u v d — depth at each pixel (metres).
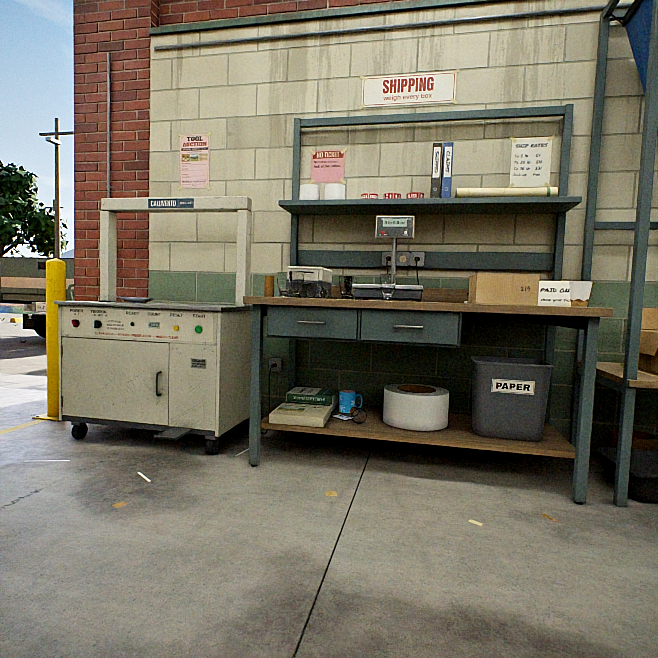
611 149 2.544
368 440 2.818
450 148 2.424
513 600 1.323
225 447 2.591
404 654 1.104
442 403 2.362
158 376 2.442
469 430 2.386
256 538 1.617
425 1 2.684
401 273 2.829
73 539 1.568
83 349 2.530
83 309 2.515
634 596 1.361
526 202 2.348
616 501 1.986
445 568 1.472
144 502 1.867
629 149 2.525
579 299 1.955
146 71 3.108
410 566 1.477
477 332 2.754
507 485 2.179
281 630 1.170
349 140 2.847
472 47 2.664
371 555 1.533
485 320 2.648
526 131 2.630
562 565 1.513
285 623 1.196
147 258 3.193
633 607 1.310
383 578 1.407
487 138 2.677
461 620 1.231
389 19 2.753
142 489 1.992
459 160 2.717
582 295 1.948
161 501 1.882
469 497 2.027
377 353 2.890
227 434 2.840
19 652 1.070
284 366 3.028
